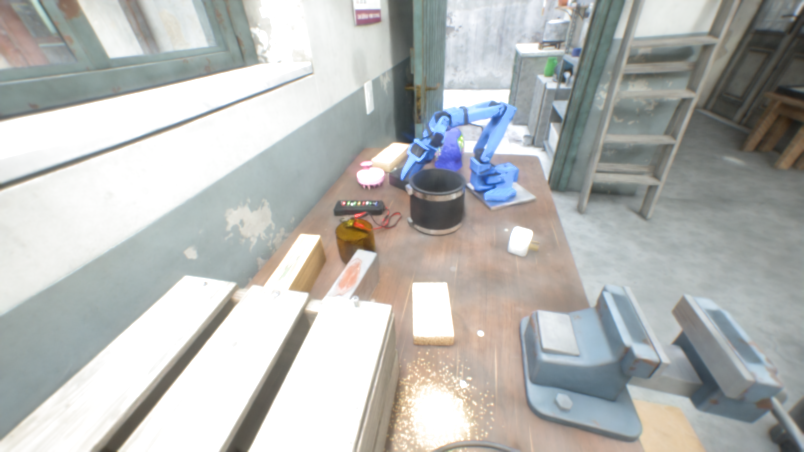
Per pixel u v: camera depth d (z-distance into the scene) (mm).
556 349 375
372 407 284
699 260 1793
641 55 1926
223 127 524
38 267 318
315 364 297
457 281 589
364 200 827
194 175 477
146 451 247
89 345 365
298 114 741
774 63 3193
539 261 622
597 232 2055
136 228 402
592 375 367
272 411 264
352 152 1093
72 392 291
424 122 1581
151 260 423
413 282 594
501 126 712
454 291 569
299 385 281
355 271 530
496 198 798
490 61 5498
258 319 346
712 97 3904
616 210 2254
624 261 1815
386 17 1328
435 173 755
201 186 492
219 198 527
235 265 580
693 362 367
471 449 364
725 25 1658
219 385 285
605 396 382
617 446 361
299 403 268
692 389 359
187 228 472
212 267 527
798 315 1476
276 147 667
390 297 566
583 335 388
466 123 686
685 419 1135
